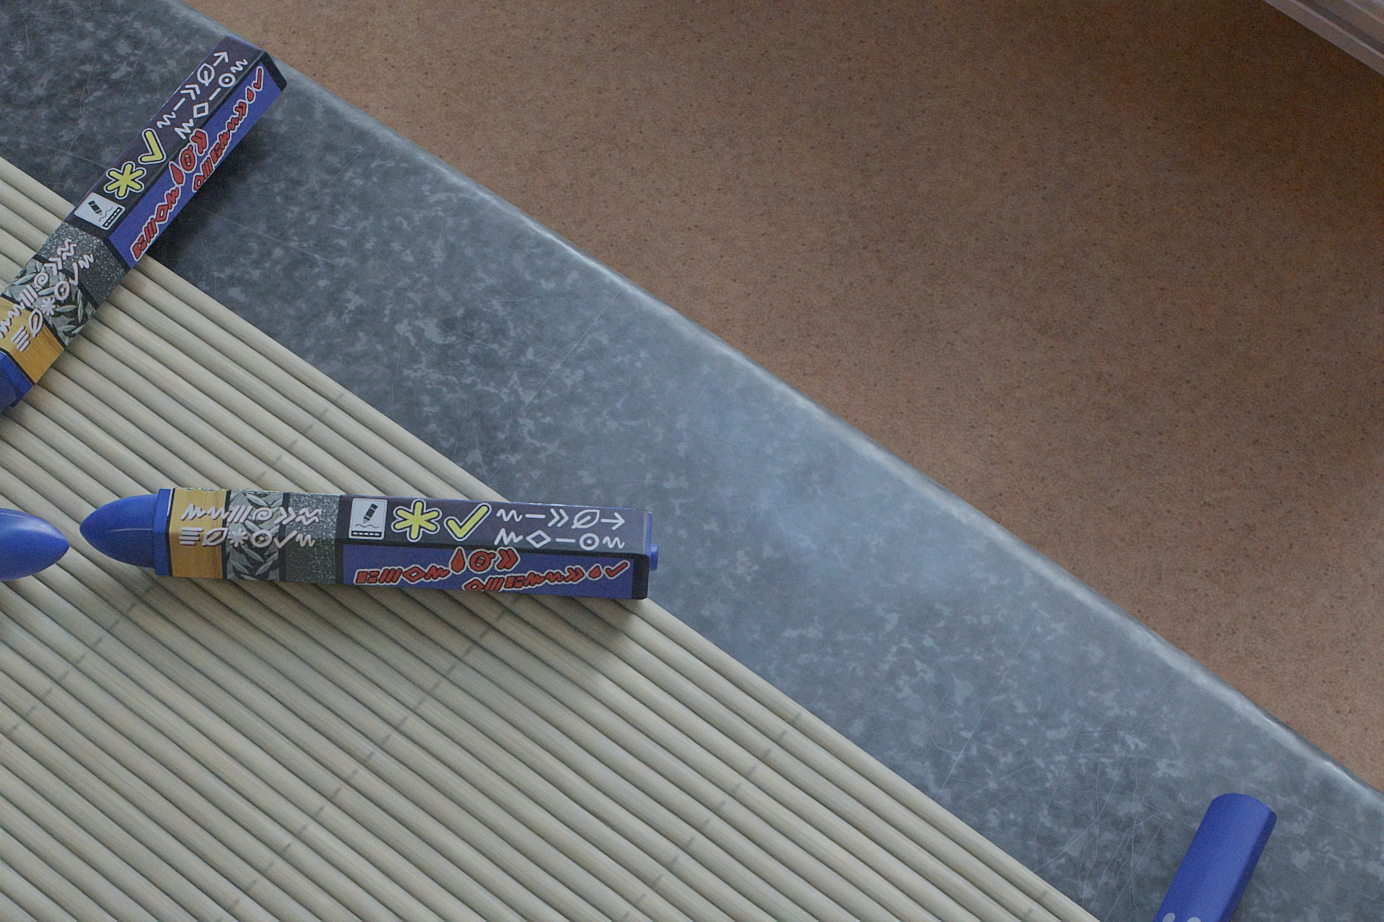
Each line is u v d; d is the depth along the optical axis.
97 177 0.566
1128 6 1.715
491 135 1.679
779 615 0.520
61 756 0.507
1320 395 1.592
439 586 0.508
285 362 0.540
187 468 0.531
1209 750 0.507
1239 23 1.709
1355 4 1.440
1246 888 0.496
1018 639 0.517
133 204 0.535
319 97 0.573
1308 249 1.635
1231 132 1.672
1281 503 1.563
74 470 0.532
